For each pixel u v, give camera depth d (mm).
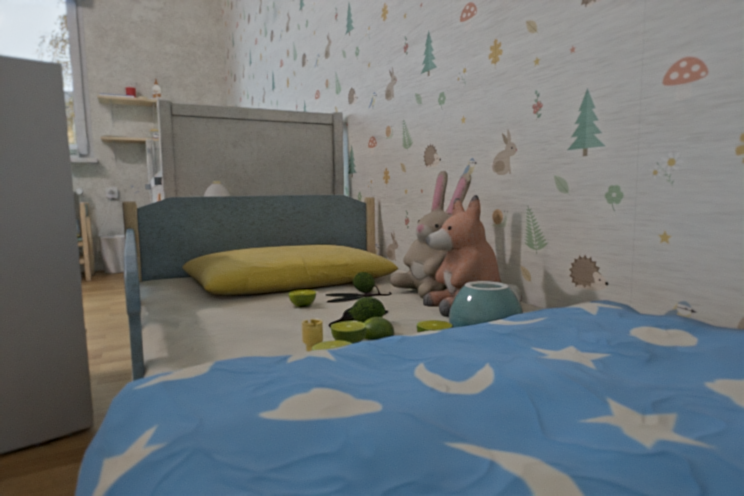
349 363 514
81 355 1094
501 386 428
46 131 1018
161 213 1326
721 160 690
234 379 453
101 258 3637
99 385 1405
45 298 1040
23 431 1031
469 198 1207
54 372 1061
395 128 1514
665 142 759
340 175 1844
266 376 457
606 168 856
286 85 2488
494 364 485
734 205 678
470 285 806
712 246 708
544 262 1000
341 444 319
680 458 312
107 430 404
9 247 991
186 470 282
